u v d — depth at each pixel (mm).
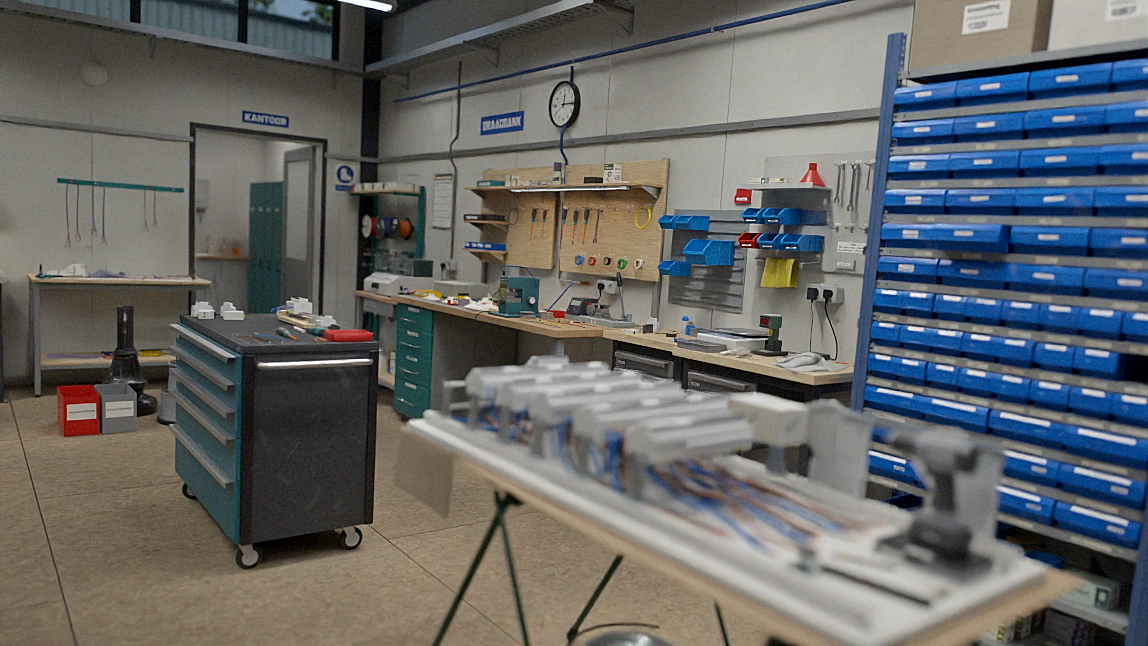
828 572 1381
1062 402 2546
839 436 1778
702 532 1469
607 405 1779
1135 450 2378
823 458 1819
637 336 4159
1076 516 2519
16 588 2922
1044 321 2582
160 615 2790
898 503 3281
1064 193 2525
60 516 3630
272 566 3242
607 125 5004
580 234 5153
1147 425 2382
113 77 6344
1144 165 2365
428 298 5560
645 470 1728
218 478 3153
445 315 5427
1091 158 2466
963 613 1300
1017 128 2637
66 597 2878
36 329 5806
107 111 6348
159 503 3870
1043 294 2591
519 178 5699
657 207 4583
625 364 4284
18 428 5019
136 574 3095
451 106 6569
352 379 3309
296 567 3247
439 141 6742
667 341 4023
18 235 6104
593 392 1956
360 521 3410
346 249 7651
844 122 3672
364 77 7464
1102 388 2462
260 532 3160
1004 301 2688
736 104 4176
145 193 6579
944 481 1436
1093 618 2493
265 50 6730
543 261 5484
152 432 5118
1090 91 2483
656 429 1609
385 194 7609
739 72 4157
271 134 7104
